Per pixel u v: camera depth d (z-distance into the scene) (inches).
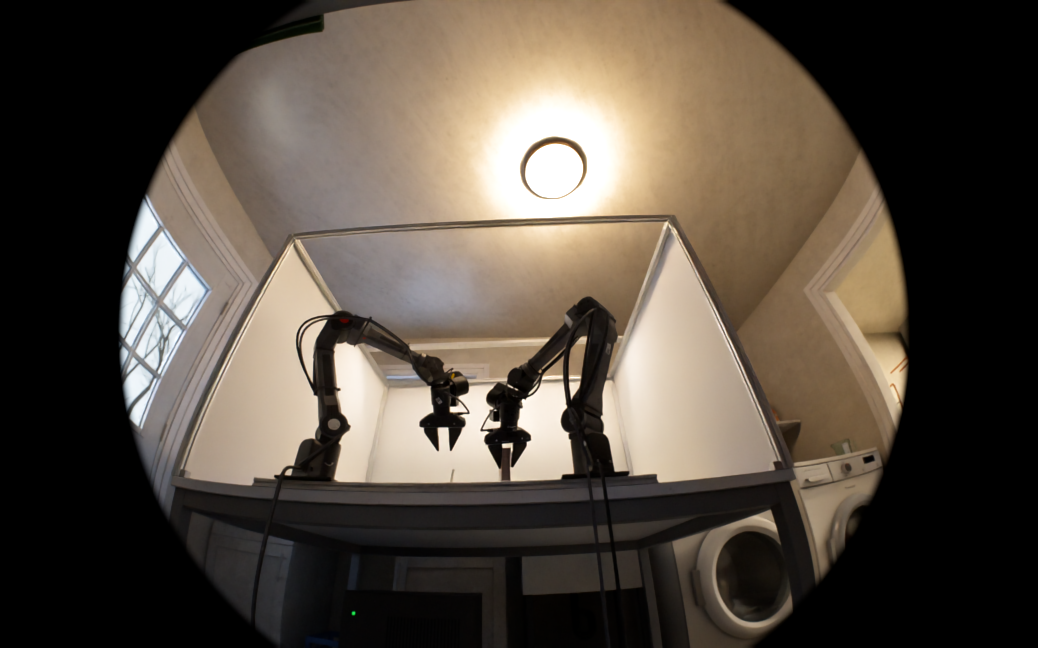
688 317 41.13
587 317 32.61
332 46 51.33
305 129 62.68
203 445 28.78
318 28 31.82
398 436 70.06
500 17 49.89
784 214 80.63
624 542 55.30
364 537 44.12
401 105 60.71
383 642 33.49
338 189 73.97
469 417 72.17
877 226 64.61
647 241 88.19
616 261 93.57
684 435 42.86
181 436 56.51
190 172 57.91
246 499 24.06
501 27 51.13
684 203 79.01
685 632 47.32
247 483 34.13
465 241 87.03
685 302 41.74
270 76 53.63
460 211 80.03
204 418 28.53
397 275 95.78
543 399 74.15
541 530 37.10
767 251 90.68
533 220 43.53
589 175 73.46
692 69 55.75
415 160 69.70
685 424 42.57
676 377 44.97
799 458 89.68
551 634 70.15
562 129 65.45
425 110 61.74
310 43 50.29
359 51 52.59
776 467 24.06
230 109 57.02
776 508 23.16
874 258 91.19
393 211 79.36
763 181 73.55
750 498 23.20
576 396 29.49
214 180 65.35
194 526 56.46
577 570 58.79
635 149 68.68
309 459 25.30
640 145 67.96
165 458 51.83
